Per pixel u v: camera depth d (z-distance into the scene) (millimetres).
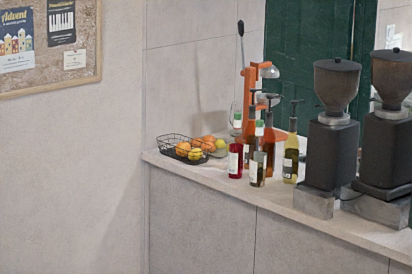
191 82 4983
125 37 4621
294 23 6323
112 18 4541
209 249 4702
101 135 4665
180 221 4822
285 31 6407
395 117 3955
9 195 4384
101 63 4534
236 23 5100
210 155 4820
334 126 4212
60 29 4338
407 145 4005
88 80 4506
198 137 5096
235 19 5088
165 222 4910
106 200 4785
